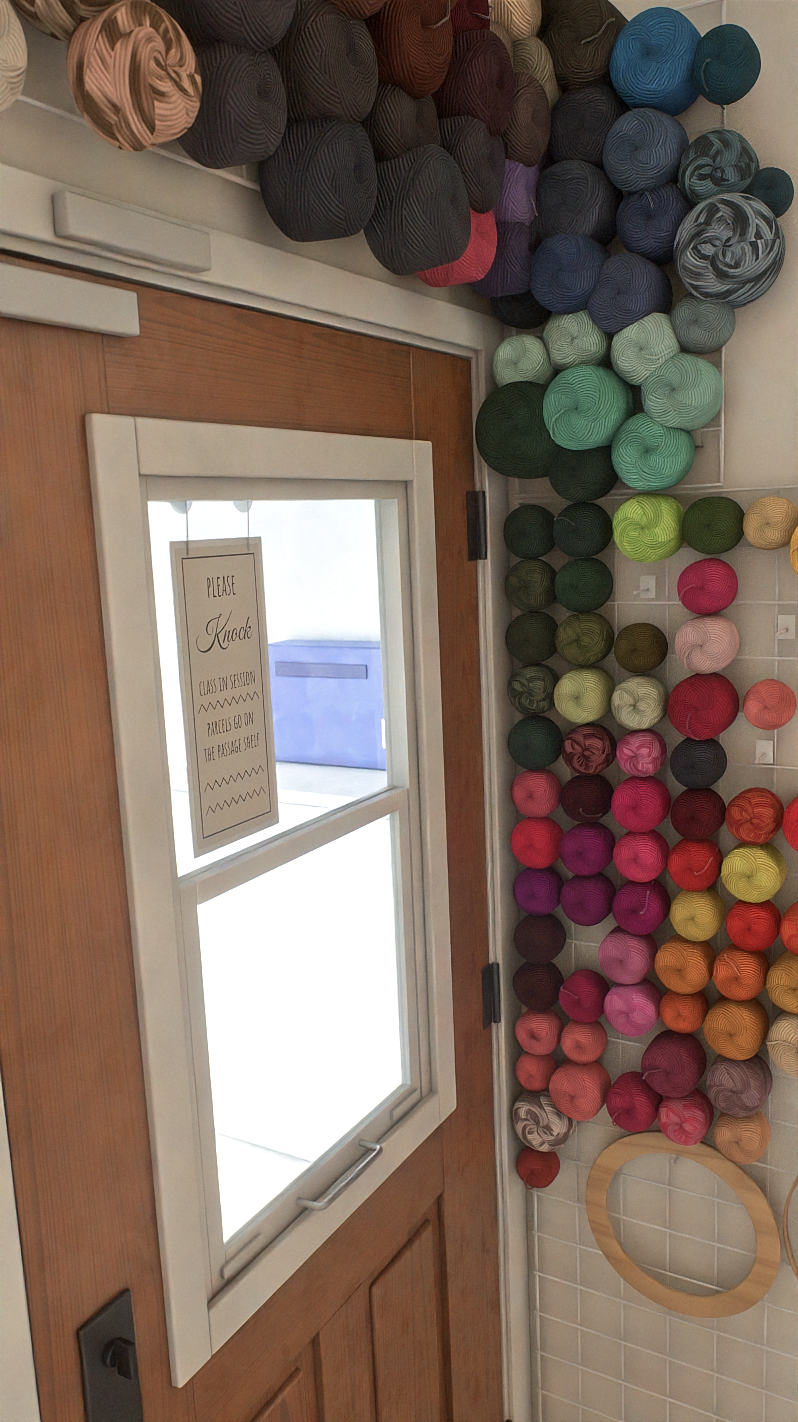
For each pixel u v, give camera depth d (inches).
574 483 59.87
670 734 64.03
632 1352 72.48
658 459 57.40
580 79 55.62
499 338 64.26
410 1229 62.50
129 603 39.73
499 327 64.18
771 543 56.34
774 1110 64.73
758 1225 64.53
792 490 58.39
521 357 59.83
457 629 62.73
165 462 40.98
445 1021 62.96
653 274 55.83
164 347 41.24
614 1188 71.06
